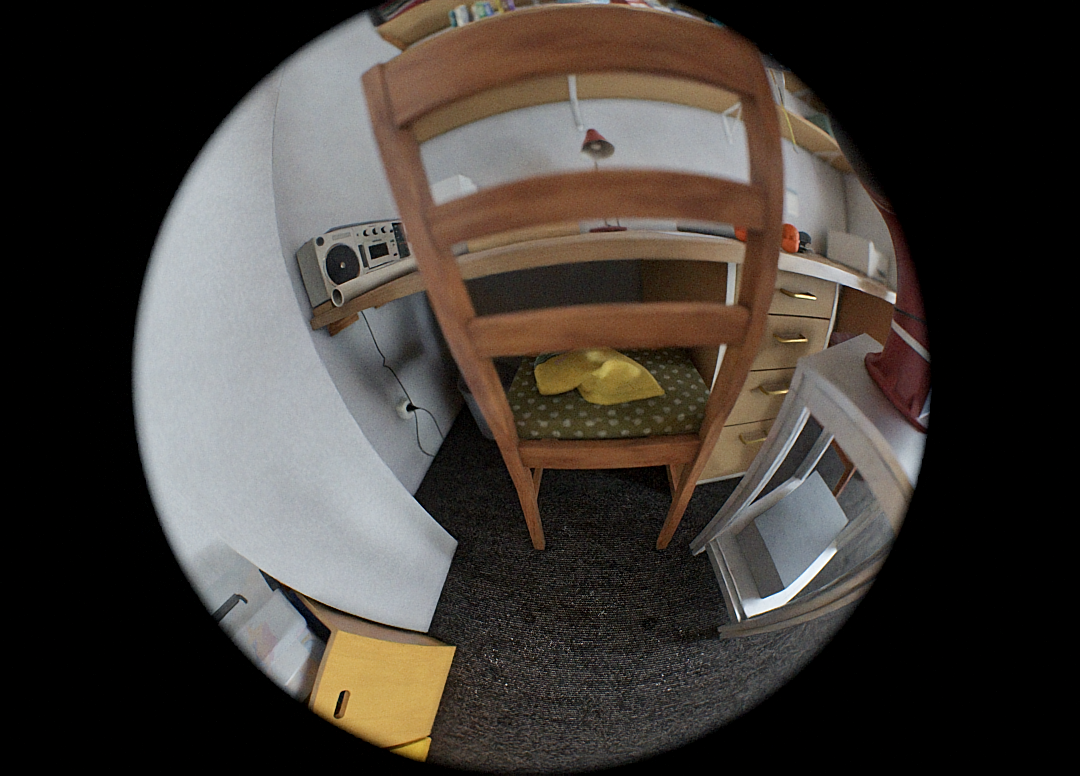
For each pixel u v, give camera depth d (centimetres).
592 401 43.9
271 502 18.3
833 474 39.4
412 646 24.5
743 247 25.1
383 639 20.1
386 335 80.5
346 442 36.4
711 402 32.9
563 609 45.6
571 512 73.0
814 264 20.4
